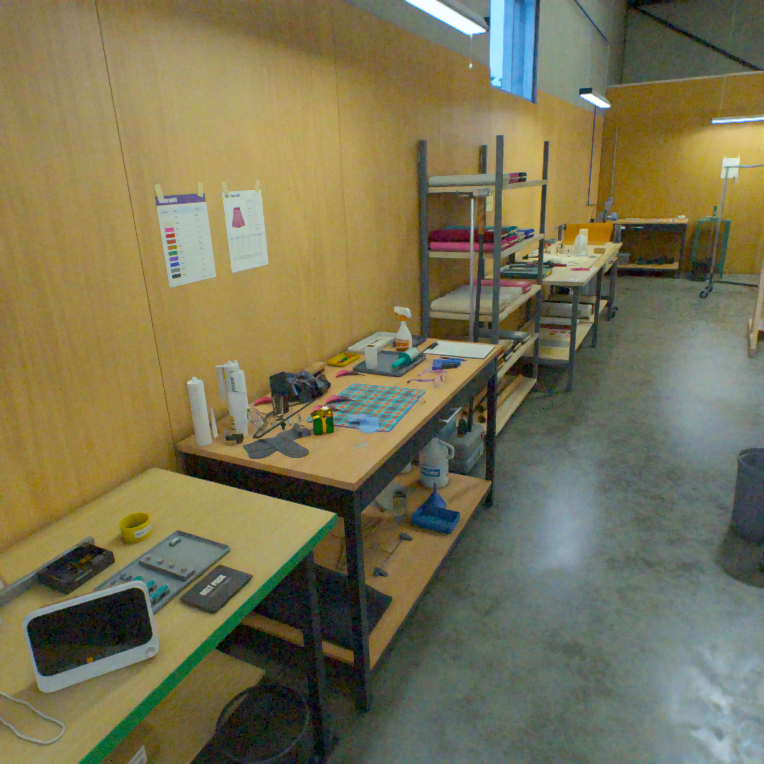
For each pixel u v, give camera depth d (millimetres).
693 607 2402
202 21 1867
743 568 2618
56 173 1501
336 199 2690
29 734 987
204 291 2016
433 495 2888
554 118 6388
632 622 2337
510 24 4863
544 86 5883
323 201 2597
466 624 2363
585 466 3564
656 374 5059
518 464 3623
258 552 1442
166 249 1846
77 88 1524
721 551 2737
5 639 1198
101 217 1630
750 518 2771
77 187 1556
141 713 1039
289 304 2463
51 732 989
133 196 1715
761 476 2669
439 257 3590
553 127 6397
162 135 1781
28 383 1501
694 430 3978
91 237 1610
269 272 2319
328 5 2457
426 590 2396
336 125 2617
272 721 1808
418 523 2739
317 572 2357
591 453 3721
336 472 1732
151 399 1865
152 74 1723
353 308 2950
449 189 3426
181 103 1831
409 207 3392
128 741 1584
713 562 2665
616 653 2192
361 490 1748
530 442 3906
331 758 1843
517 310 5943
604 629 2308
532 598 2490
